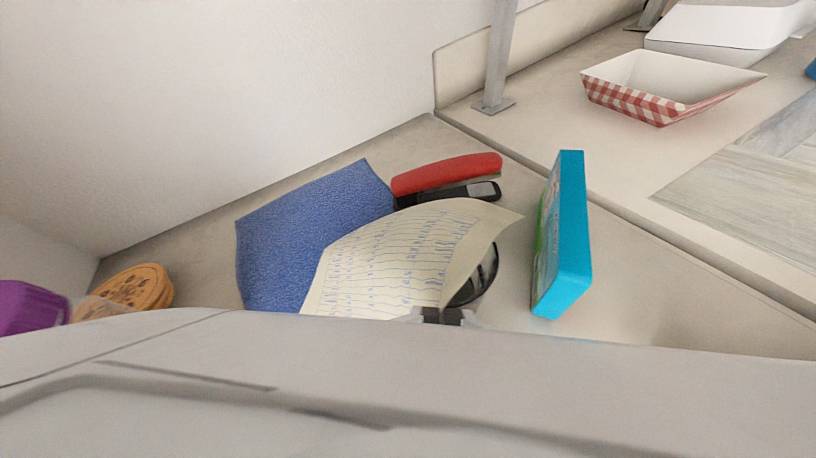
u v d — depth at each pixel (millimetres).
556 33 518
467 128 438
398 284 165
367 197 356
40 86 263
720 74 327
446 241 161
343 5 336
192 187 384
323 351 53
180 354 52
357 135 460
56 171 307
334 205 360
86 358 51
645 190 278
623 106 361
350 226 326
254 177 418
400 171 389
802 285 197
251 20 303
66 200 327
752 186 257
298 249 317
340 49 364
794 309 200
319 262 286
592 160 323
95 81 277
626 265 230
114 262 376
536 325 211
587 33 562
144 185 355
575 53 531
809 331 180
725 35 354
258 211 383
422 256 161
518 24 461
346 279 243
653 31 411
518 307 223
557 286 168
